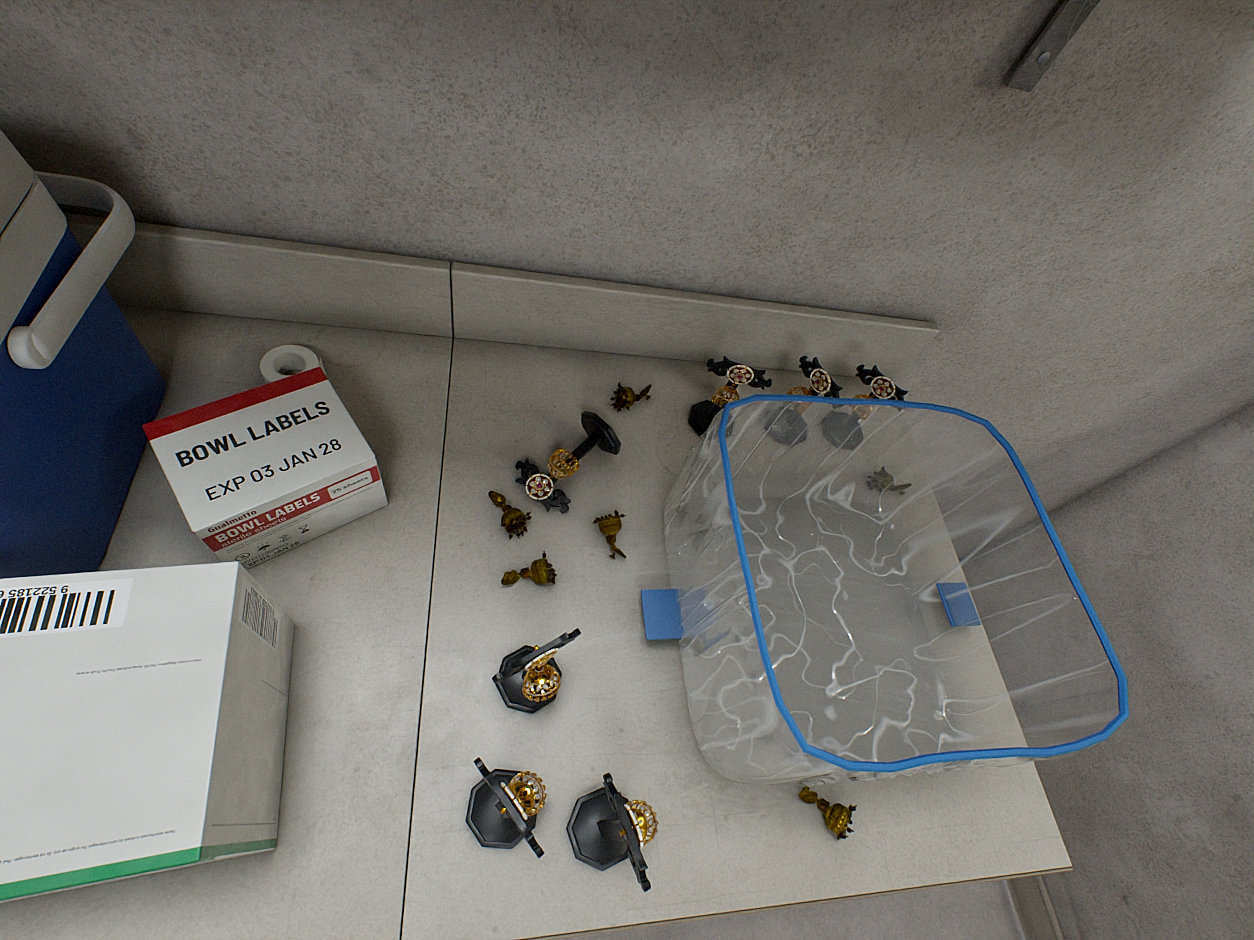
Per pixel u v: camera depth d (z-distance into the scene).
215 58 0.441
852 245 0.637
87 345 0.455
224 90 0.460
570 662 0.536
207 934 0.395
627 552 0.603
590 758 0.501
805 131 0.523
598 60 0.461
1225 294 0.748
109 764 0.316
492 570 0.562
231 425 0.479
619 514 0.622
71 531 0.449
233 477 0.458
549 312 0.662
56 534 0.434
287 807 0.438
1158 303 0.753
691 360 0.753
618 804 0.395
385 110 0.482
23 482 0.399
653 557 0.607
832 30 0.454
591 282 0.640
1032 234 0.641
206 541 0.449
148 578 0.364
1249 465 0.991
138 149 0.494
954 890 1.368
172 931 0.392
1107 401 0.948
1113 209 0.620
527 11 0.429
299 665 0.486
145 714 0.330
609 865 0.460
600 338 0.705
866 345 0.752
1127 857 1.150
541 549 0.583
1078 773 1.250
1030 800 0.570
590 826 0.468
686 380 0.737
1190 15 0.464
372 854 0.436
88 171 0.507
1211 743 1.026
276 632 0.449
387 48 0.443
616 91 0.482
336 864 0.428
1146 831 1.119
